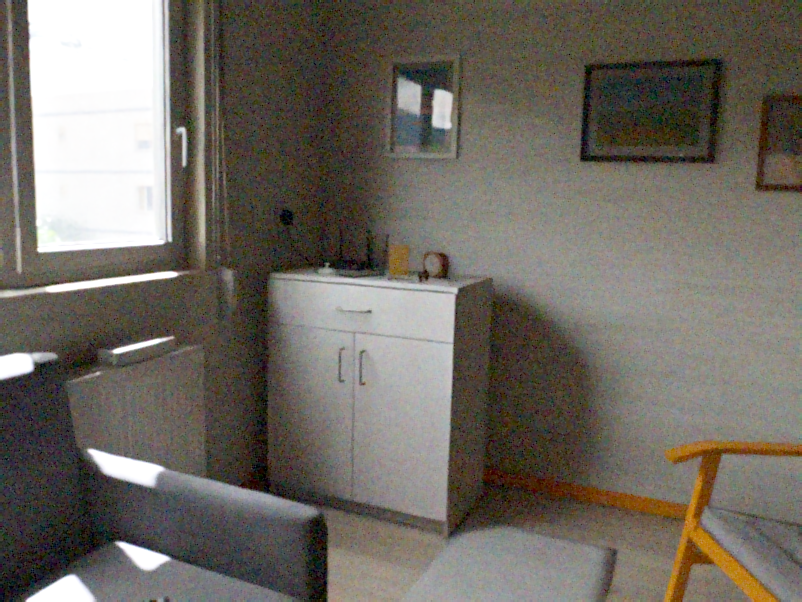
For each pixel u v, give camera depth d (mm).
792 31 2403
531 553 2450
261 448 2966
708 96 2529
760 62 2457
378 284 2557
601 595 2192
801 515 2577
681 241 2642
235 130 2626
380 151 3122
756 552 1625
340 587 2211
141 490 1608
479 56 2882
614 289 2768
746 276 2561
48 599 1360
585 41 2699
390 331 2539
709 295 2623
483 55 2874
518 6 2790
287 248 3024
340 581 2246
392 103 3055
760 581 1587
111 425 2001
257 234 2813
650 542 2557
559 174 2804
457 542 2519
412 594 2175
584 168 2760
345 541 2513
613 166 2713
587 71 2691
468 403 2664
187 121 2489
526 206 2876
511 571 2325
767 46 2441
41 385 1567
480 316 2713
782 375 2549
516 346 2967
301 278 2694
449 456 2509
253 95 2709
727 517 1834
